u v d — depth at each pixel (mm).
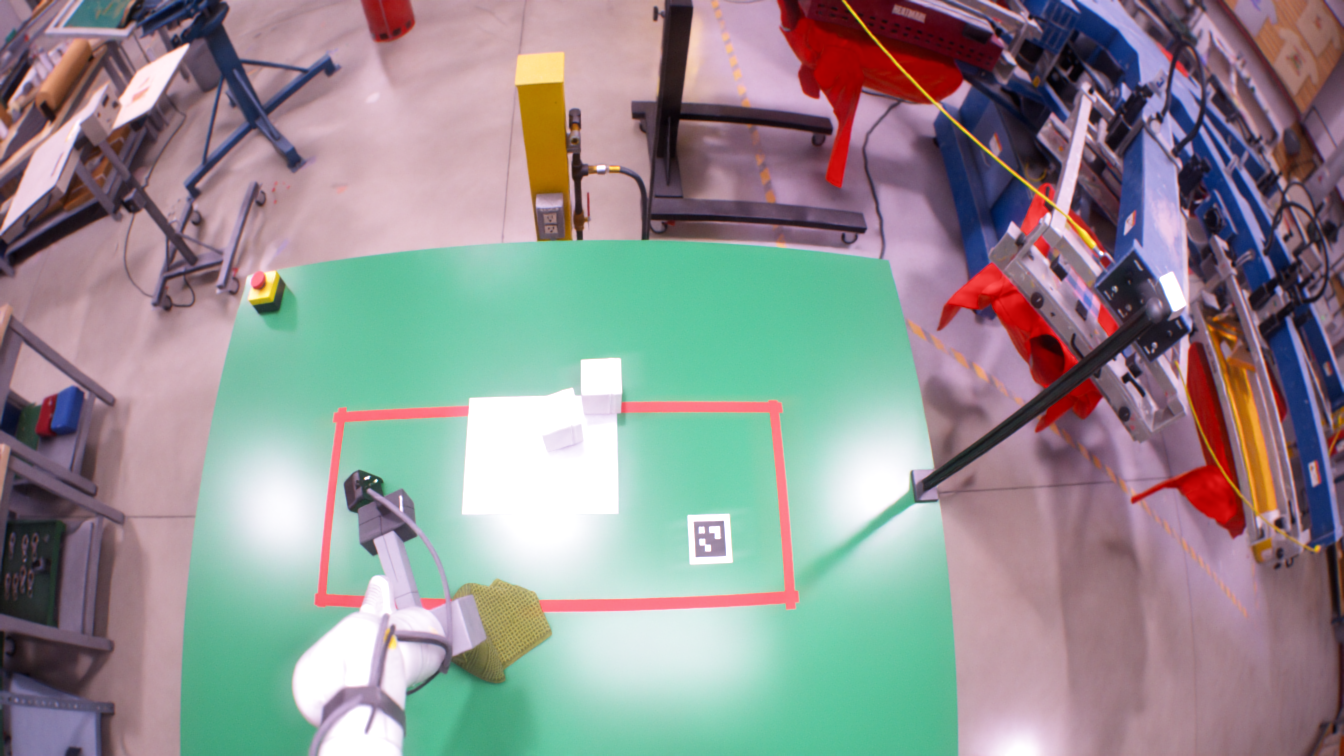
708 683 930
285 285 1161
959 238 2277
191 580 966
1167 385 735
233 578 970
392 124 2445
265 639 939
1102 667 1691
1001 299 1197
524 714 915
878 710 908
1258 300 782
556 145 1197
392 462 1038
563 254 1168
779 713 913
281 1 3000
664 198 2089
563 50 2596
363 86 2558
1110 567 1814
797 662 937
